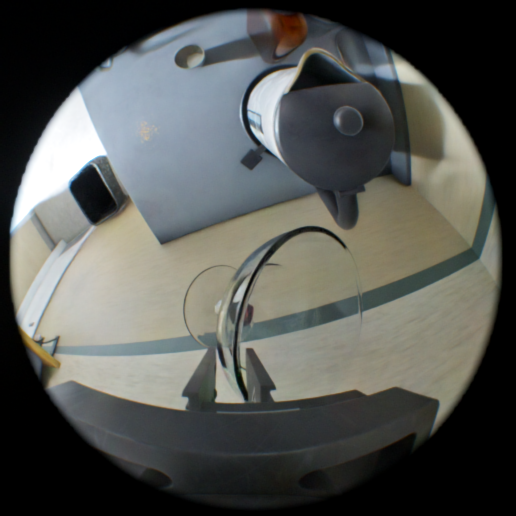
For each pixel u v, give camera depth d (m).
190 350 0.268
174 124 0.326
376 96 0.131
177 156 0.367
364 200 0.369
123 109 0.286
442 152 0.212
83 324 0.395
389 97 0.261
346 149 0.164
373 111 0.140
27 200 1.125
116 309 0.388
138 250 0.537
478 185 0.155
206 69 0.263
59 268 1.072
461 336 0.147
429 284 0.211
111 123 0.298
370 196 0.372
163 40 0.206
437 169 0.244
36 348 0.260
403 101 0.240
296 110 0.146
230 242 0.410
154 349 0.286
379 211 0.335
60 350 0.355
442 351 0.151
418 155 0.284
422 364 0.155
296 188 0.423
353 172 0.180
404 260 0.251
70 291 0.561
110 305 0.406
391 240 0.283
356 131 0.137
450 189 0.227
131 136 0.326
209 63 0.255
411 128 0.266
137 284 0.423
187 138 0.347
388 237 0.289
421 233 0.268
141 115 0.303
